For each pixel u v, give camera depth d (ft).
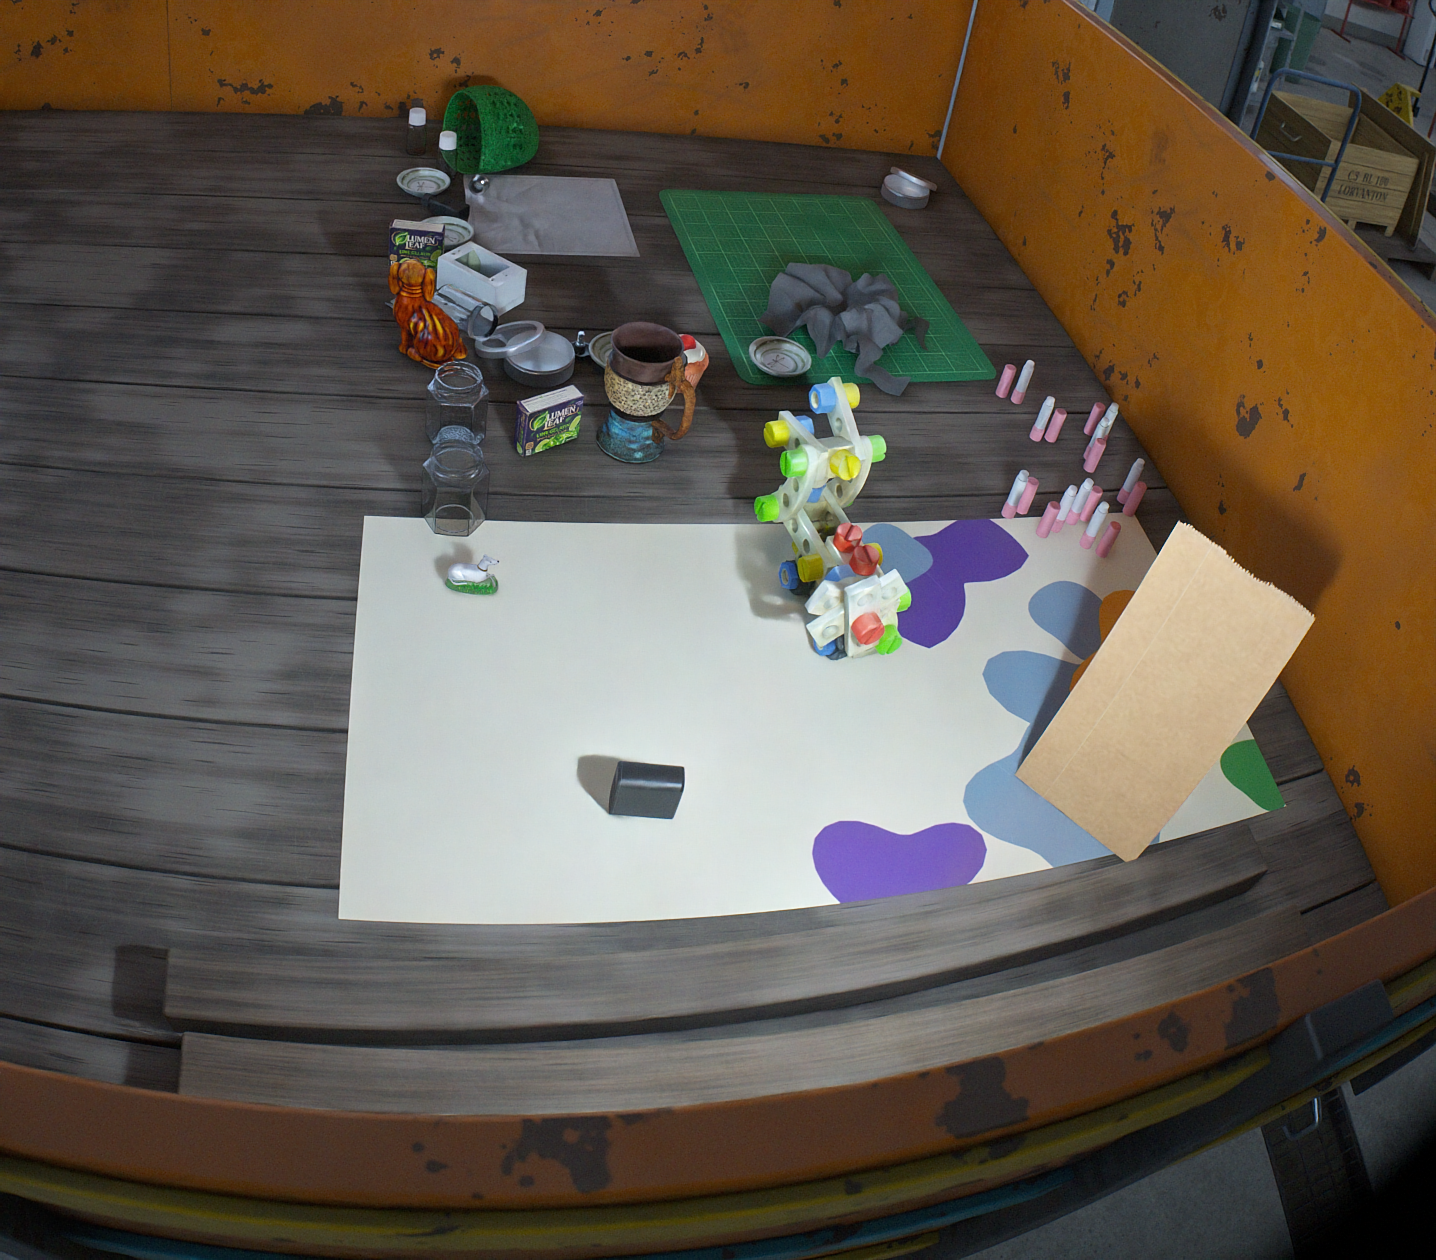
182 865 2.963
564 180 6.927
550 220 6.482
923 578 4.288
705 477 4.736
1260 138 15.686
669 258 6.252
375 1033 2.479
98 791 3.133
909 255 6.538
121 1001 2.530
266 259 5.878
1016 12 6.638
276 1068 2.312
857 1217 1.396
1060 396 5.444
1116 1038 1.139
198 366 5.053
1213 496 4.495
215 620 3.821
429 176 6.735
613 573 4.219
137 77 7.216
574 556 4.280
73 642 3.630
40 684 3.448
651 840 3.225
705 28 7.281
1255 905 2.865
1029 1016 2.492
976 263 6.564
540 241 6.275
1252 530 4.165
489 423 4.919
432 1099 2.293
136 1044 2.422
